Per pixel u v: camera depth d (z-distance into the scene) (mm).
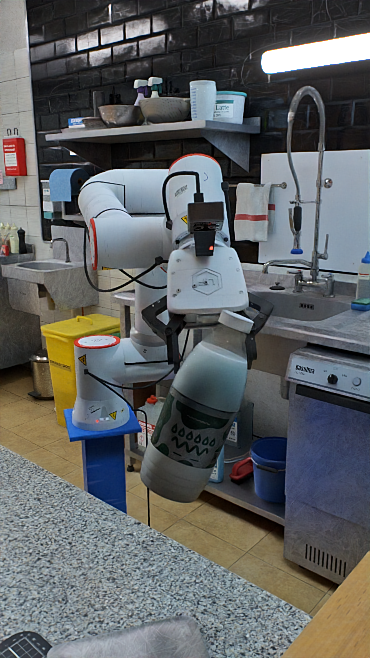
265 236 2523
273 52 2292
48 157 3543
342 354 1775
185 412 616
